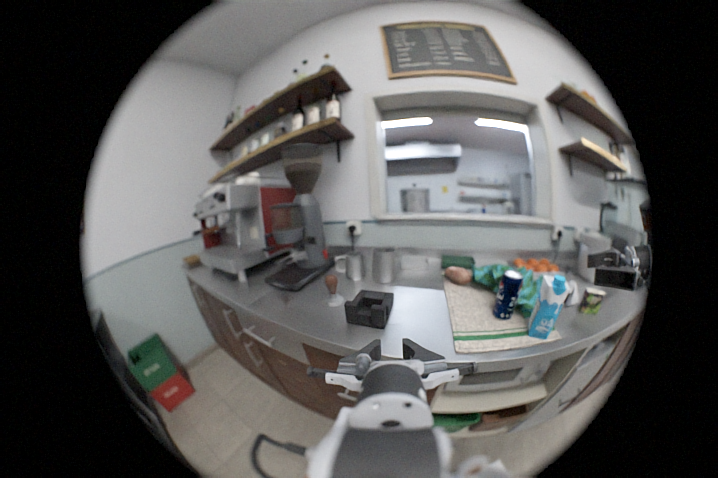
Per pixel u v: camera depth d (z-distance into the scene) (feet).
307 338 1.172
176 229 2.707
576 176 1.319
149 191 1.706
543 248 1.960
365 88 2.300
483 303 1.315
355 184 2.853
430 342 1.016
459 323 1.134
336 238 3.238
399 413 0.233
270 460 0.936
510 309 0.970
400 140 10.585
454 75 1.731
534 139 1.775
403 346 0.660
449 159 11.736
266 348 1.768
